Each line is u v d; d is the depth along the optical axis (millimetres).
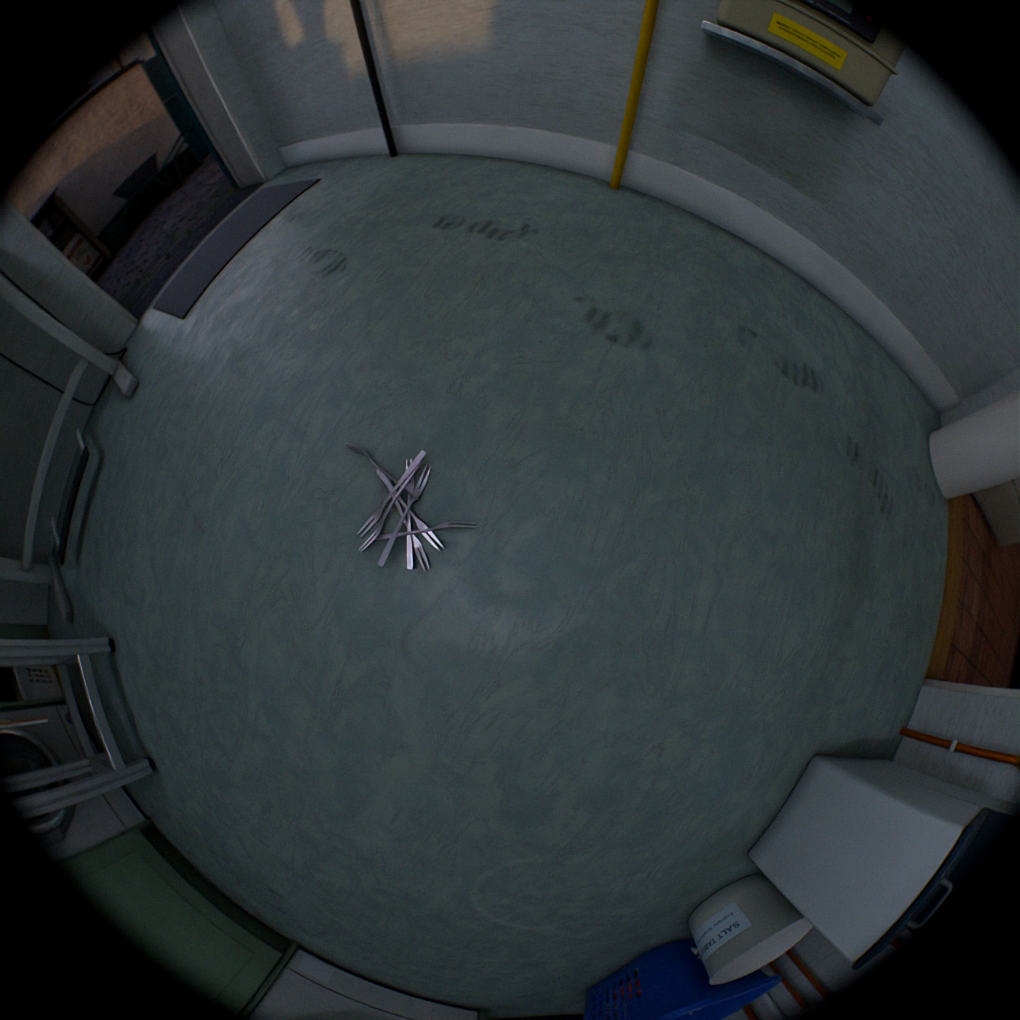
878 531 451
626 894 303
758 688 401
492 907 301
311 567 451
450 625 435
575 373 516
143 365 572
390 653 425
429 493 475
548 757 390
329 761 379
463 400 506
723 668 413
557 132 574
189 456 495
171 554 449
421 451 457
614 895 304
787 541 454
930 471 482
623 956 225
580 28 231
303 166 796
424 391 511
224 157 596
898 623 402
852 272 481
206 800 319
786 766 357
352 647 425
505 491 475
